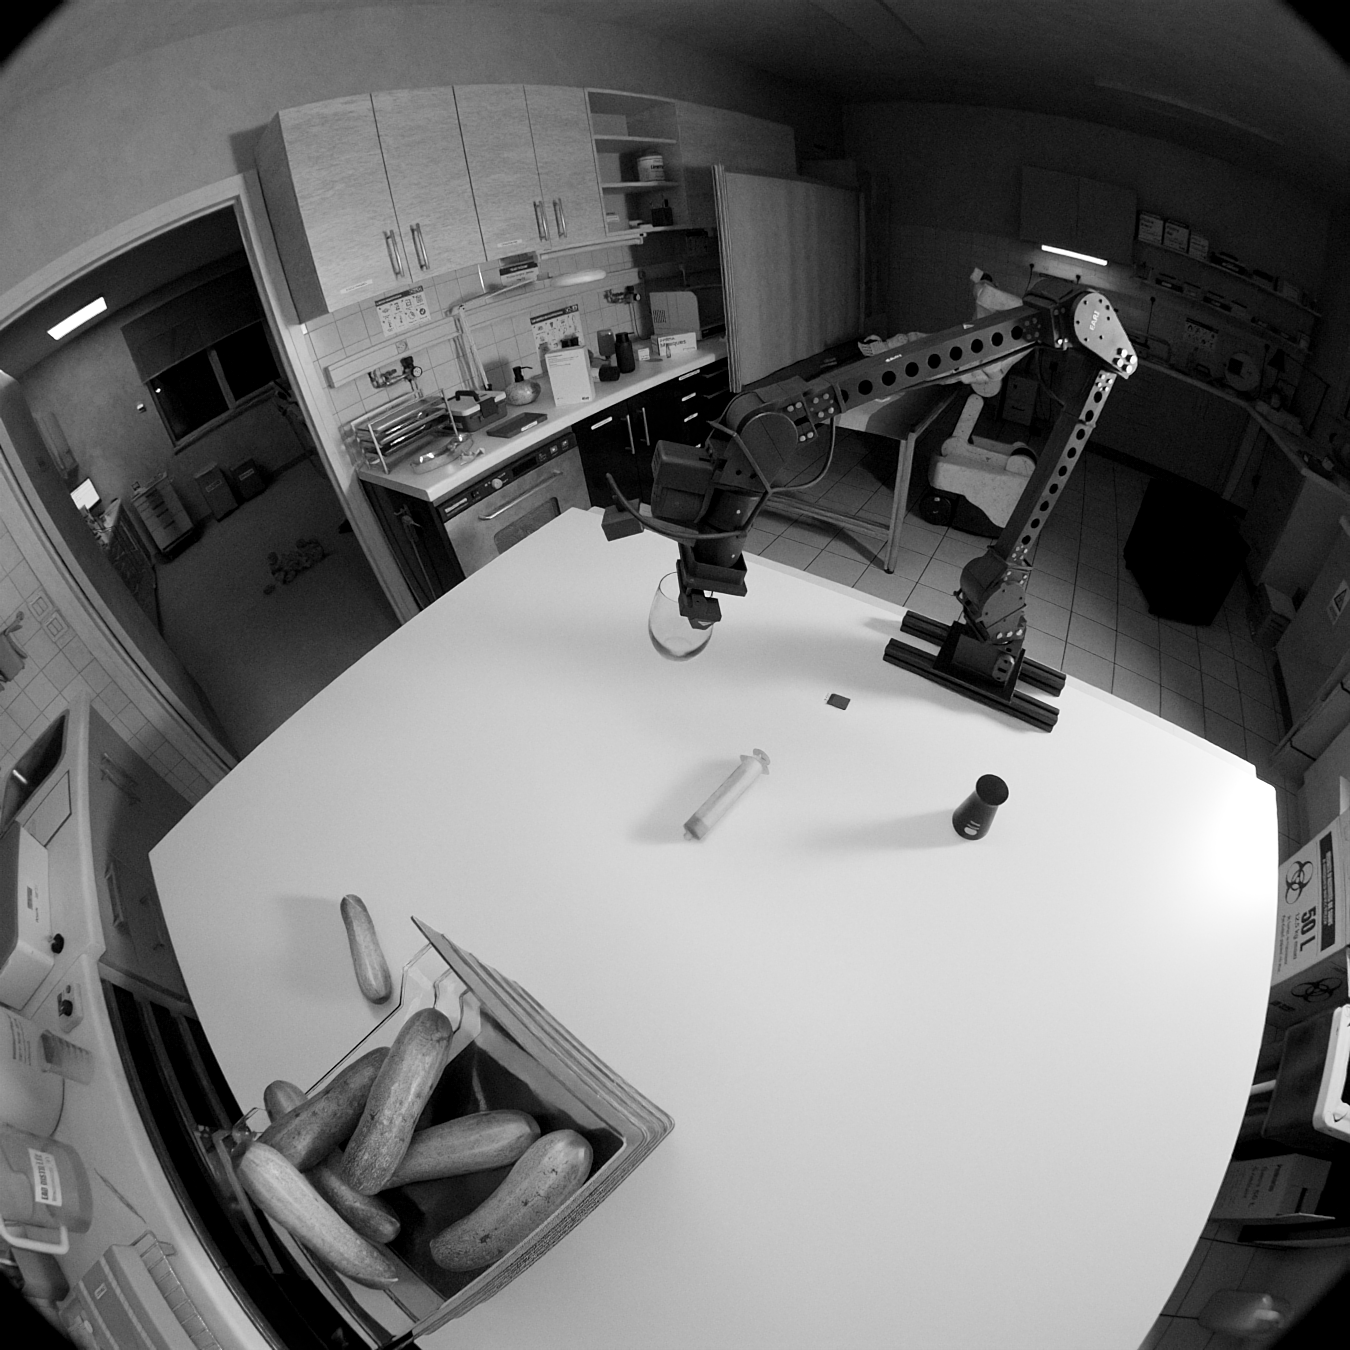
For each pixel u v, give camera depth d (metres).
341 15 0.639
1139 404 2.718
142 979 0.603
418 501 1.502
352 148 0.883
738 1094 0.447
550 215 1.515
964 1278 0.246
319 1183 0.220
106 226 0.578
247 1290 0.214
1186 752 0.628
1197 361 2.462
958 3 0.852
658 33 1.488
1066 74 1.185
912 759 0.717
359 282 1.158
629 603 1.033
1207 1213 0.174
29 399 2.159
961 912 0.552
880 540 2.545
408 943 0.592
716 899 0.613
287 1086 0.281
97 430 2.992
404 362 1.680
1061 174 2.104
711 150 1.869
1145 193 1.895
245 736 2.049
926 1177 0.345
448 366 1.835
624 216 2.065
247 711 2.172
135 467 3.534
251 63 0.570
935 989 0.494
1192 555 1.638
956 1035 0.451
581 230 1.647
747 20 1.349
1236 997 0.355
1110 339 0.385
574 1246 0.329
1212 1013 0.357
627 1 1.107
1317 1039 0.390
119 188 0.535
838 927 0.568
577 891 0.637
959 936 0.532
